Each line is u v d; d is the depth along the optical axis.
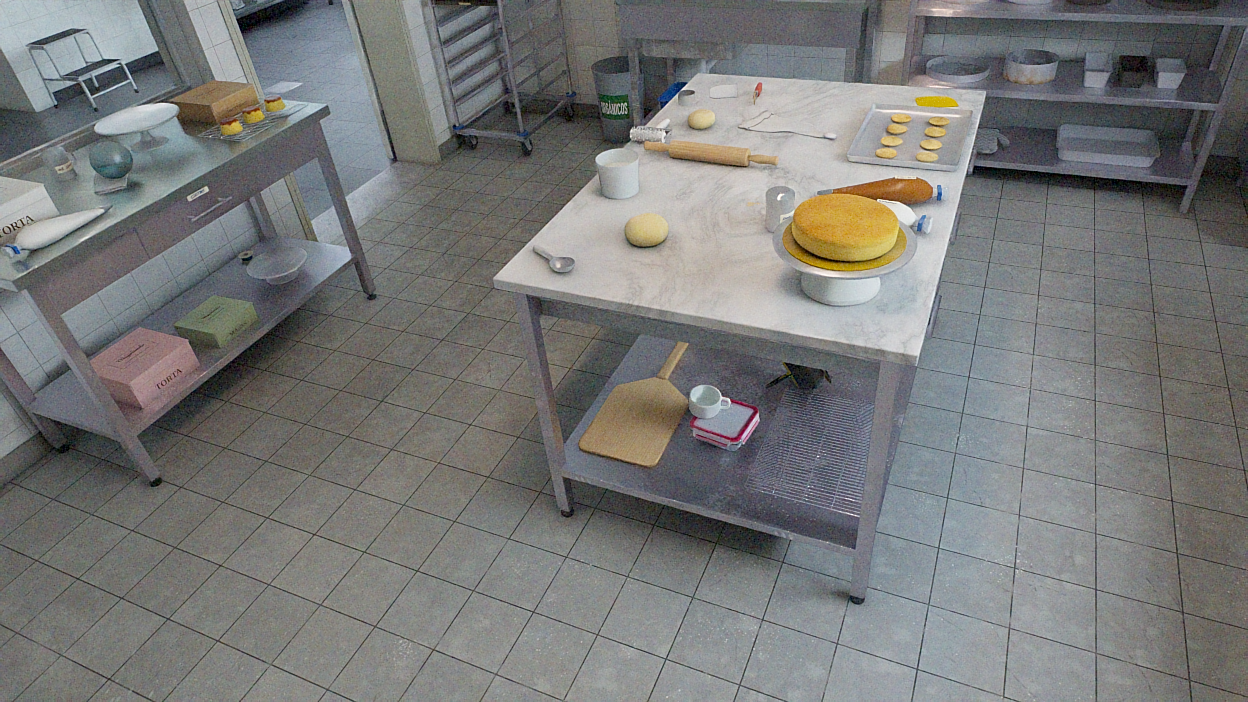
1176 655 1.989
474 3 4.203
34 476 2.874
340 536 2.528
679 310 1.781
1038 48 3.853
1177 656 1.987
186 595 2.398
